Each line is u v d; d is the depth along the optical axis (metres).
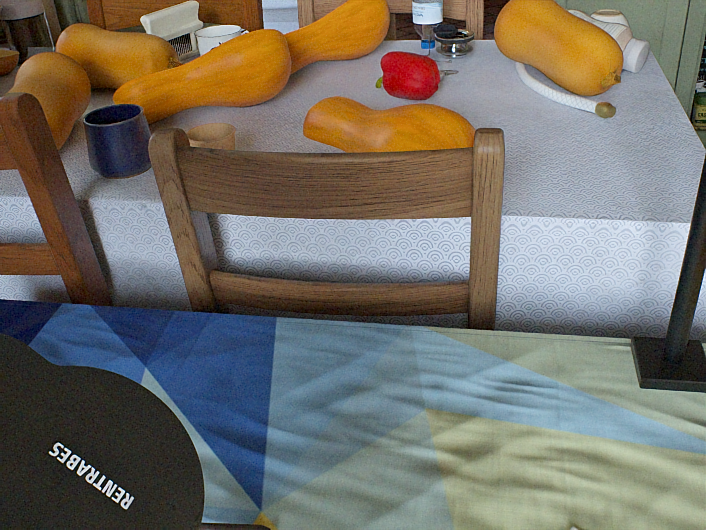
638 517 0.488
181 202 0.744
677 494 0.502
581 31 1.013
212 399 0.621
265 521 0.508
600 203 0.775
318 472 0.543
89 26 1.205
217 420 0.599
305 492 0.528
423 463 0.544
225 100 1.068
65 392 0.165
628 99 1.040
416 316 0.851
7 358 0.161
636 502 0.499
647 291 0.774
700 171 0.825
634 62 1.112
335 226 0.814
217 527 0.489
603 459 0.534
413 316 0.852
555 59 1.032
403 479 0.532
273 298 0.788
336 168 0.654
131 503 0.159
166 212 0.756
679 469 0.521
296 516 0.510
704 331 0.796
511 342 0.660
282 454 0.561
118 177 0.911
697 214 0.528
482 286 0.746
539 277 0.793
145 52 1.143
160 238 0.878
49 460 0.153
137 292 0.929
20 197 0.889
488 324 0.776
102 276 0.893
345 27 1.207
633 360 0.627
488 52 1.286
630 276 0.770
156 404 0.178
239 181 0.690
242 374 0.647
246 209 0.709
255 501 0.524
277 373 0.645
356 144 0.908
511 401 0.594
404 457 0.550
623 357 0.631
